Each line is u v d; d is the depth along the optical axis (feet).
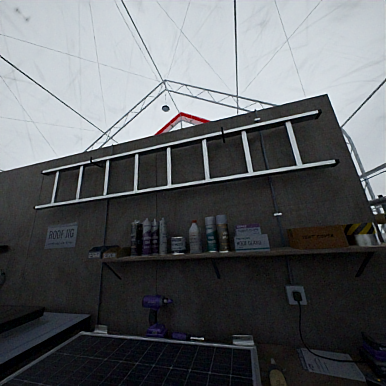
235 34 11.735
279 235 3.226
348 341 2.589
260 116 3.996
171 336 3.144
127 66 18.081
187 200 3.934
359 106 11.564
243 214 3.509
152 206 4.144
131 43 16.807
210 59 15.580
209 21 12.596
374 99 11.033
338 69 11.290
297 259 3.046
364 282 2.718
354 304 2.682
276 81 14.304
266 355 2.487
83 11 13.390
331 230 2.486
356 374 2.057
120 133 23.623
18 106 15.182
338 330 2.652
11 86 14.016
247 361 2.131
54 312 4.103
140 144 4.778
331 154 3.355
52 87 15.638
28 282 4.561
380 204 9.462
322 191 3.225
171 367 2.123
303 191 3.315
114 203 4.480
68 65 15.189
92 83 17.292
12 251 5.030
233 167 3.841
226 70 15.822
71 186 5.079
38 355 3.919
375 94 10.834
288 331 2.814
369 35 9.119
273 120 3.510
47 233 4.829
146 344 2.628
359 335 2.574
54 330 3.083
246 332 2.965
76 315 3.621
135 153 4.327
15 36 12.304
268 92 15.704
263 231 3.320
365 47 9.610
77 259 4.329
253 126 3.597
